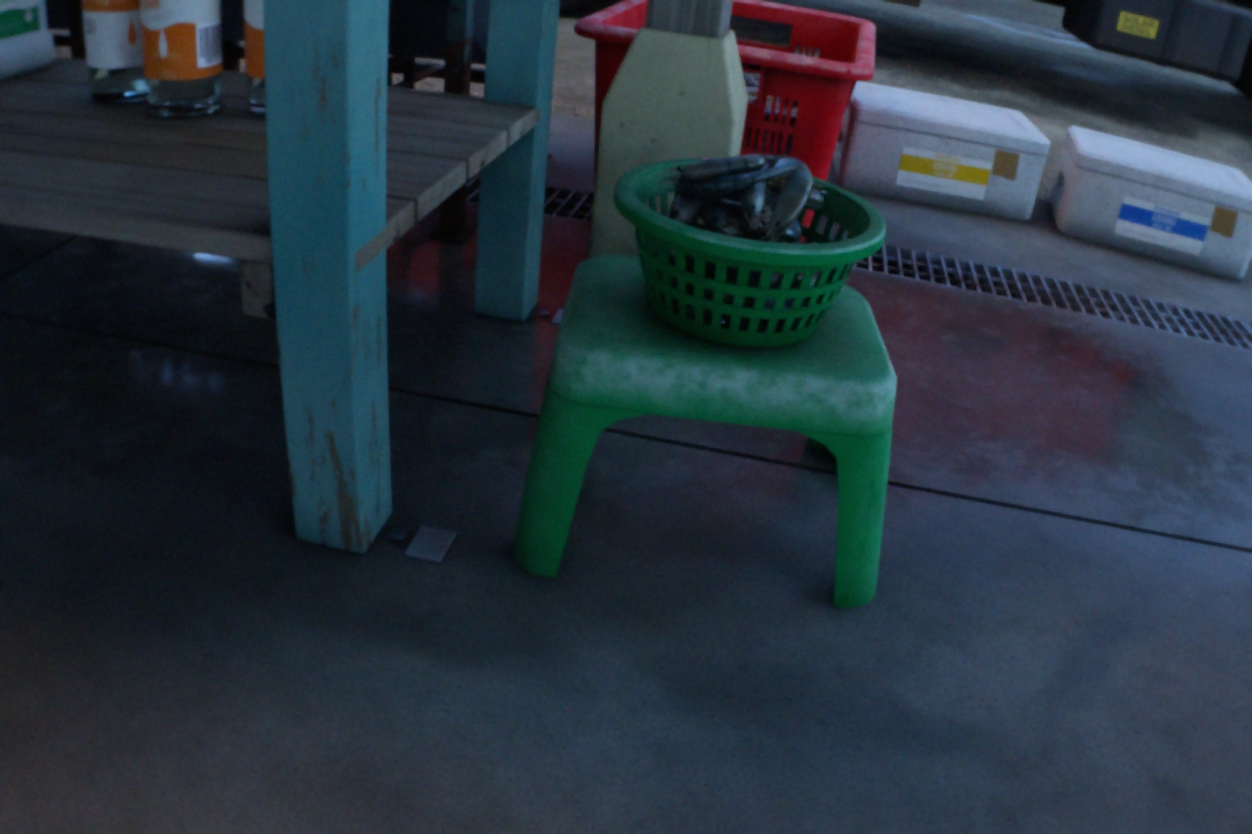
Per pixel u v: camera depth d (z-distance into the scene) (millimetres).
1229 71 2893
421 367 1103
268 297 720
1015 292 1554
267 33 608
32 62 1069
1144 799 680
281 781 613
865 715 732
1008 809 665
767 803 652
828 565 885
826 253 709
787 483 991
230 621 730
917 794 670
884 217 1777
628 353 754
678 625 796
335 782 620
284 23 603
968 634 824
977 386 1231
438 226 1478
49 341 1055
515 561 839
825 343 813
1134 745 727
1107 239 1826
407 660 724
